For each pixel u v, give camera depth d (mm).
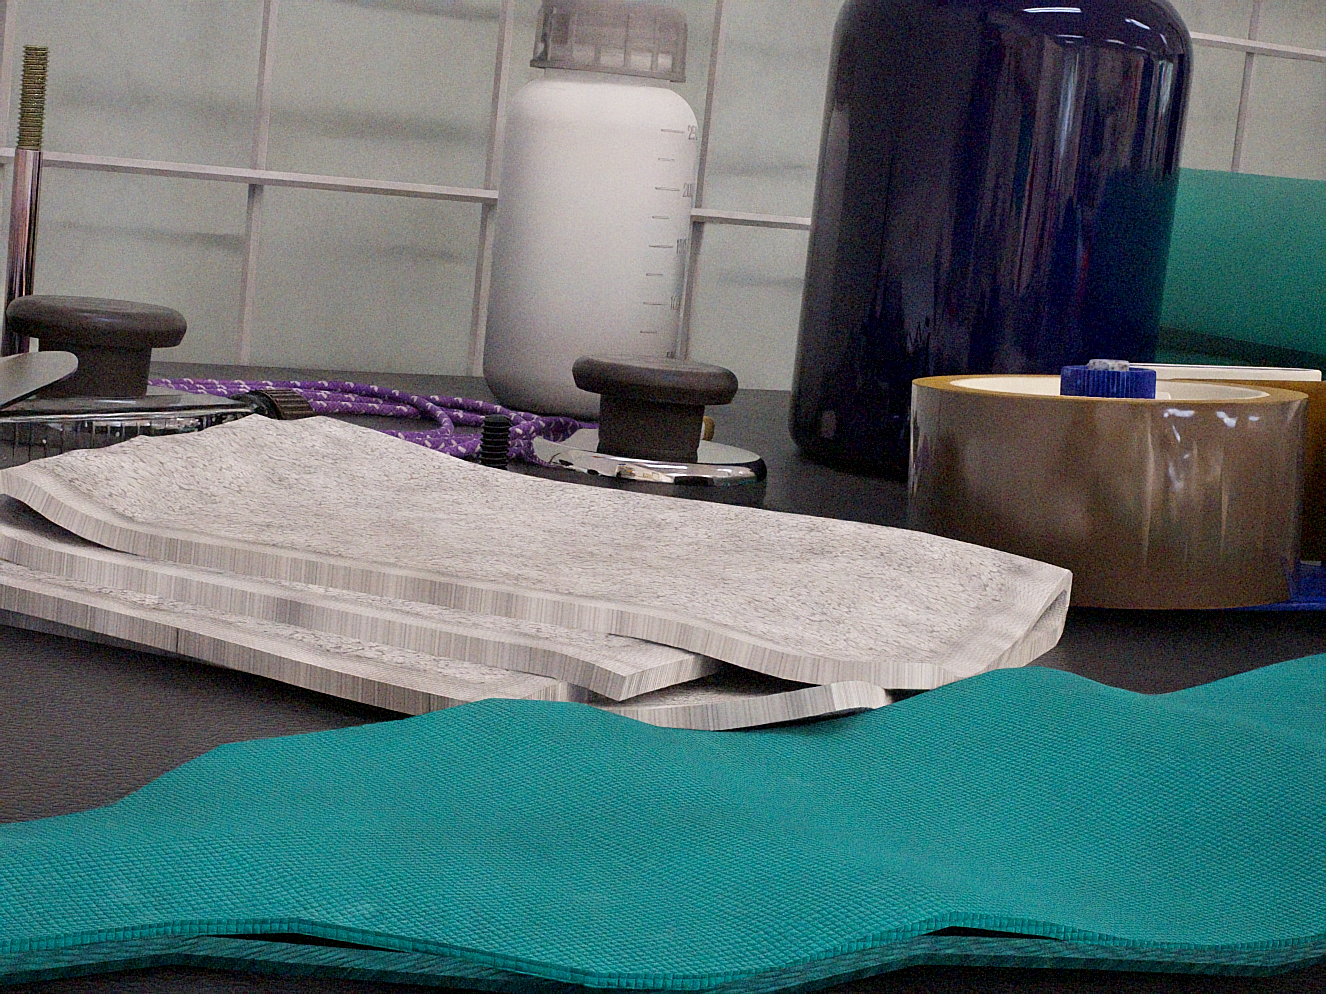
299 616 414
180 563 437
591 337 814
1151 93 746
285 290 1072
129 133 1027
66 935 263
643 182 812
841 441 765
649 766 342
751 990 273
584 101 808
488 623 413
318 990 271
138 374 651
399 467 533
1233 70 1320
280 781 329
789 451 804
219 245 1054
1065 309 744
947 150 740
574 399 818
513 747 348
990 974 300
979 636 466
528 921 280
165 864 284
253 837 295
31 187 698
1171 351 984
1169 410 529
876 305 754
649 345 823
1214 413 531
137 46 1023
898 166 748
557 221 811
